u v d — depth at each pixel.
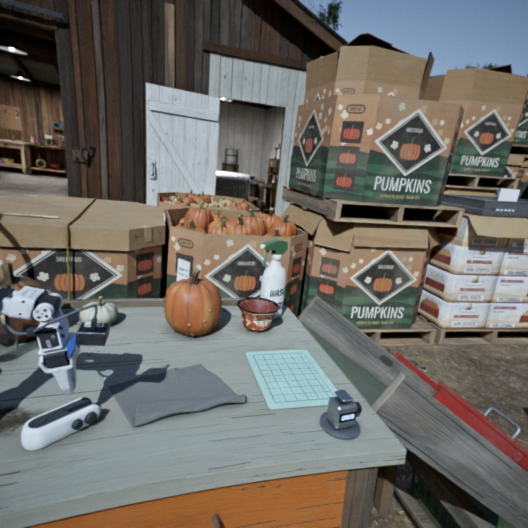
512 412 2.527
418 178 2.860
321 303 1.323
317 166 3.019
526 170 6.591
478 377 2.888
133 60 5.379
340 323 1.365
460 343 3.376
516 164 6.054
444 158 2.870
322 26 5.717
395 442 0.787
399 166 2.792
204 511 0.706
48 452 0.687
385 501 1.671
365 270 2.961
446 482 1.349
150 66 5.434
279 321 1.283
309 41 5.905
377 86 3.886
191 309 1.067
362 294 3.010
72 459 0.675
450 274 3.218
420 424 0.917
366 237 2.882
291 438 0.760
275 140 9.813
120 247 2.412
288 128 6.149
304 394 0.896
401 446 0.779
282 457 0.712
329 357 1.082
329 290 3.024
